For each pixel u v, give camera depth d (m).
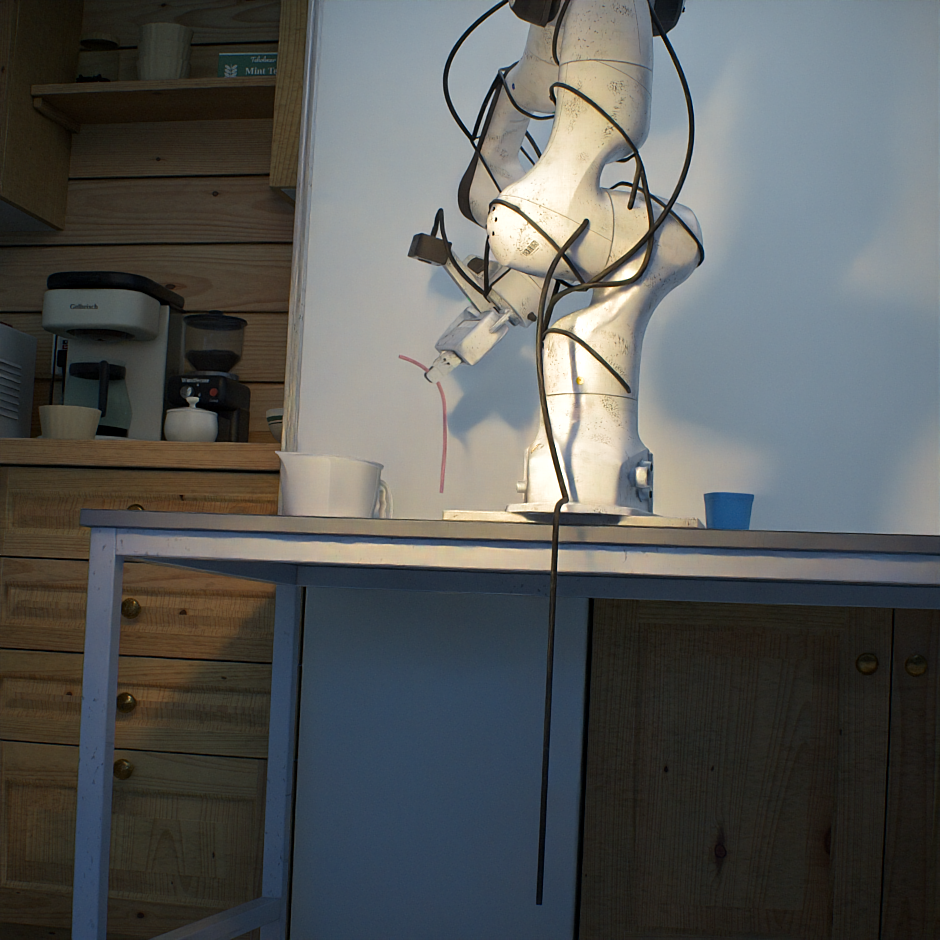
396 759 2.981
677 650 2.924
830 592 2.741
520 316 2.641
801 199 2.847
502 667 2.962
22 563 3.158
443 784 2.962
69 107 3.726
